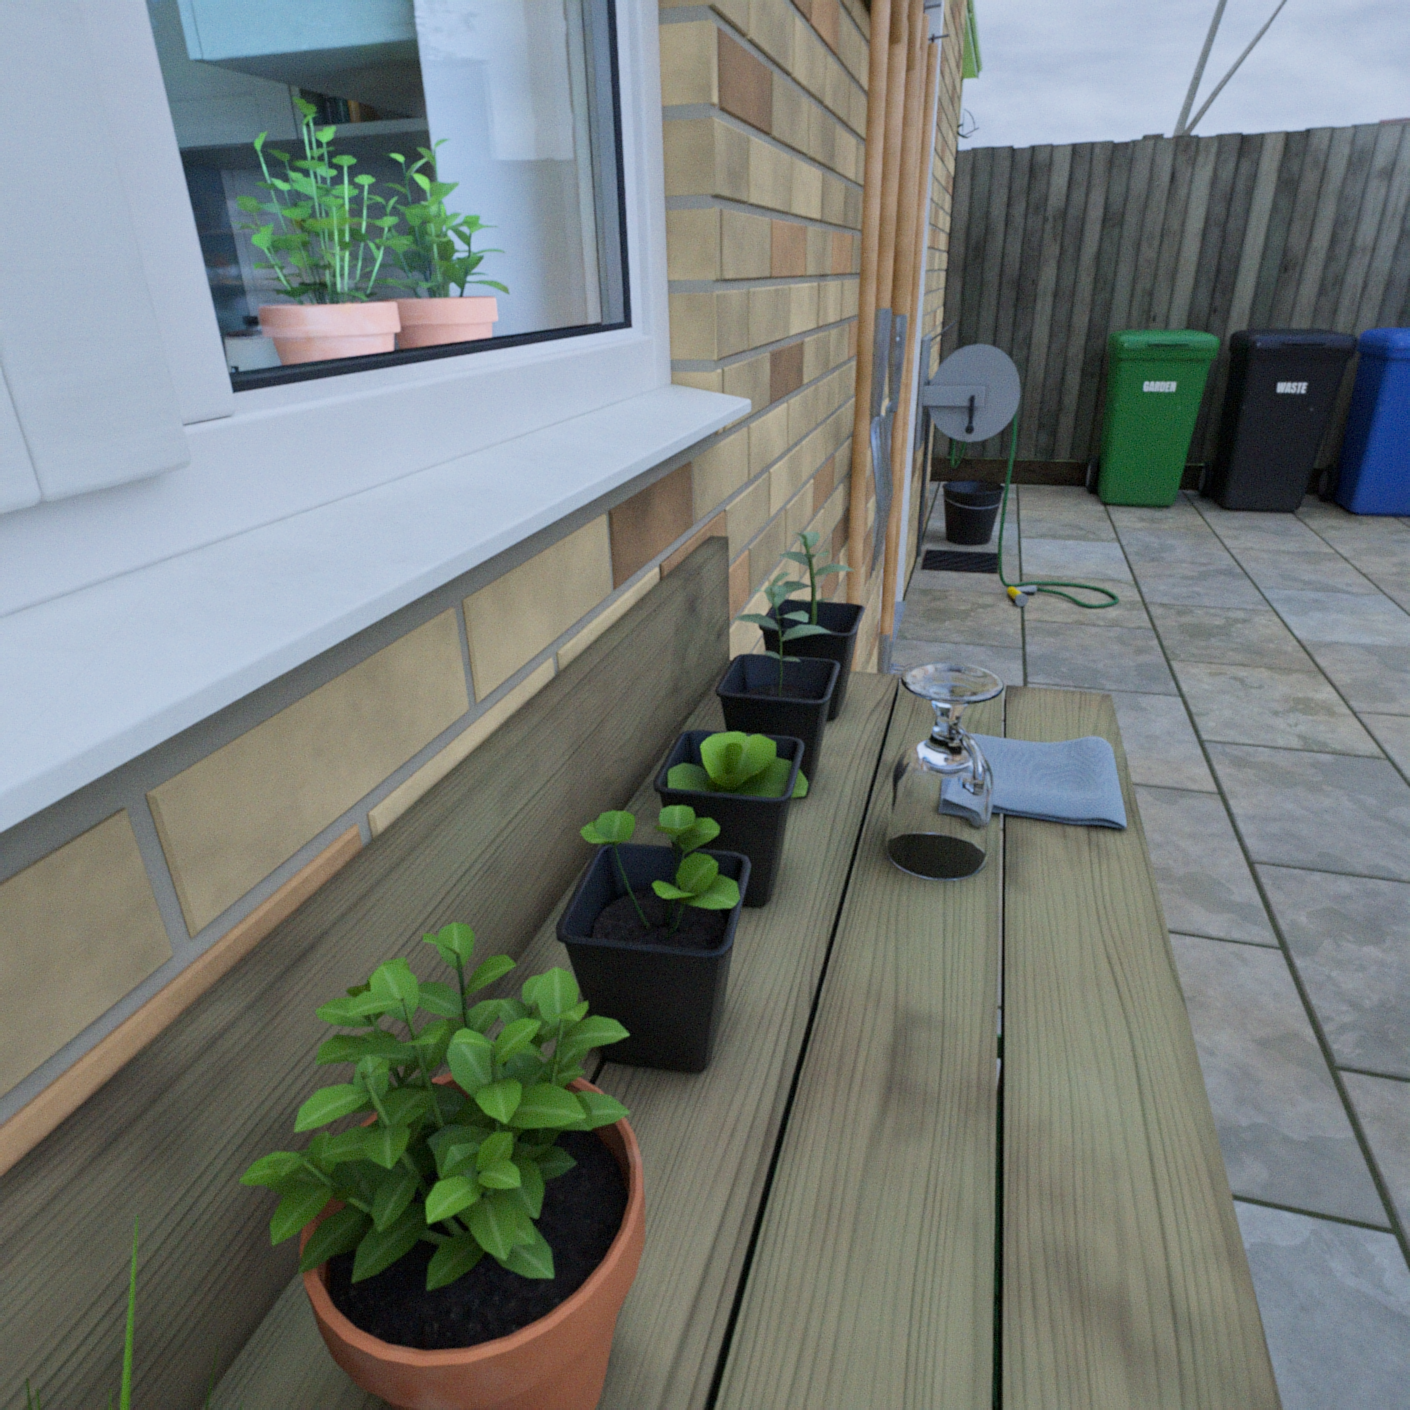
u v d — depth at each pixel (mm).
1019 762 798
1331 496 5034
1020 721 882
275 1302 394
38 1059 303
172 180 376
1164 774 2430
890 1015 538
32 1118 303
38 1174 292
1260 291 4965
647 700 781
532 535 609
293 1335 382
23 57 300
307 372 489
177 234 381
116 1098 319
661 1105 484
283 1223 277
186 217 384
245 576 389
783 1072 502
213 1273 357
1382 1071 1529
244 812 382
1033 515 4979
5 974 290
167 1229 333
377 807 472
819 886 653
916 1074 498
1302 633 3324
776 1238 416
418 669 493
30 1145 304
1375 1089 1495
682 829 476
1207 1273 397
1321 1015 1643
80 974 315
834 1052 514
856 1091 489
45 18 306
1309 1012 1656
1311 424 4661
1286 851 2101
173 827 348
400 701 480
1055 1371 363
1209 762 2491
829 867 673
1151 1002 543
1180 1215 421
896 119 1513
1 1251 273
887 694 945
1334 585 3802
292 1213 280
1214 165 4795
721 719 901
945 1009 542
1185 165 4833
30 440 316
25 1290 281
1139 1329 377
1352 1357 1131
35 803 256
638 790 780
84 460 334
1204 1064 1549
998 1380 377
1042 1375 362
